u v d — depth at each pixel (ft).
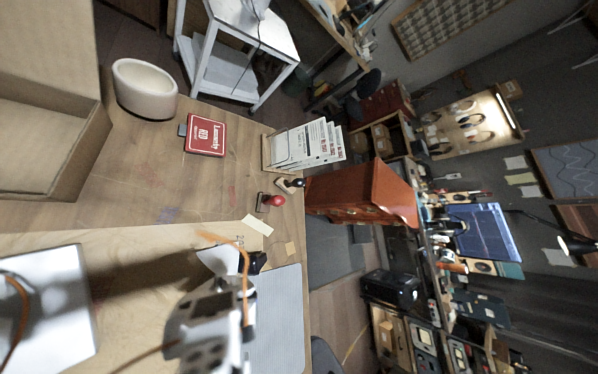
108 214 0.692
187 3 3.033
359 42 4.194
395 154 7.587
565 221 4.041
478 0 4.145
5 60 0.465
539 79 4.832
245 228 1.044
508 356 3.584
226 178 1.048
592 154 3.930
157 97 0.694
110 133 0.758
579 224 3.920
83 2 0.417
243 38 2.430
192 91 3.299
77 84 0.546
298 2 4.227
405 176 5.327
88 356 0.552
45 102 0.610
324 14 3.349
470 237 4.759
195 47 3.214
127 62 0.652
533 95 4.867
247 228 1.052
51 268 0.549
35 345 0.500
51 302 0.534
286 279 1.122
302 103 6.455
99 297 0.624
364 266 6.384
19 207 0.566
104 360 0.597
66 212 0.626
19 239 0.551
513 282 4.438
